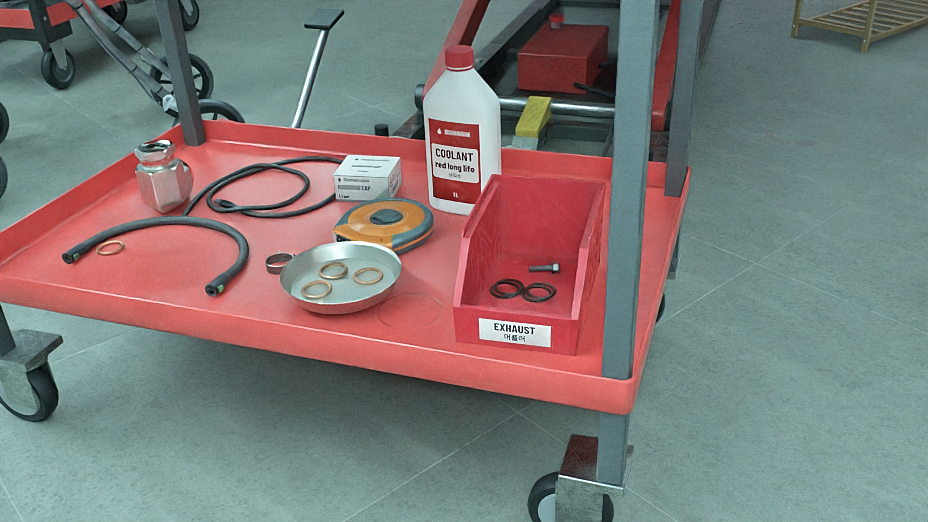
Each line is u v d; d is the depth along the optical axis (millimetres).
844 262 1553
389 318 1023
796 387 1255
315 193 1333
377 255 1110
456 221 1233
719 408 1221
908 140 2018
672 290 1494
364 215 1206
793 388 1253
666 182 1267
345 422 1227
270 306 1056
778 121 2152
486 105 1157
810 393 1242
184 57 1451
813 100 2271
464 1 2320
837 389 1247
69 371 1358
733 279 1518
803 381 1266
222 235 1224
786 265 1552
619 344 827
